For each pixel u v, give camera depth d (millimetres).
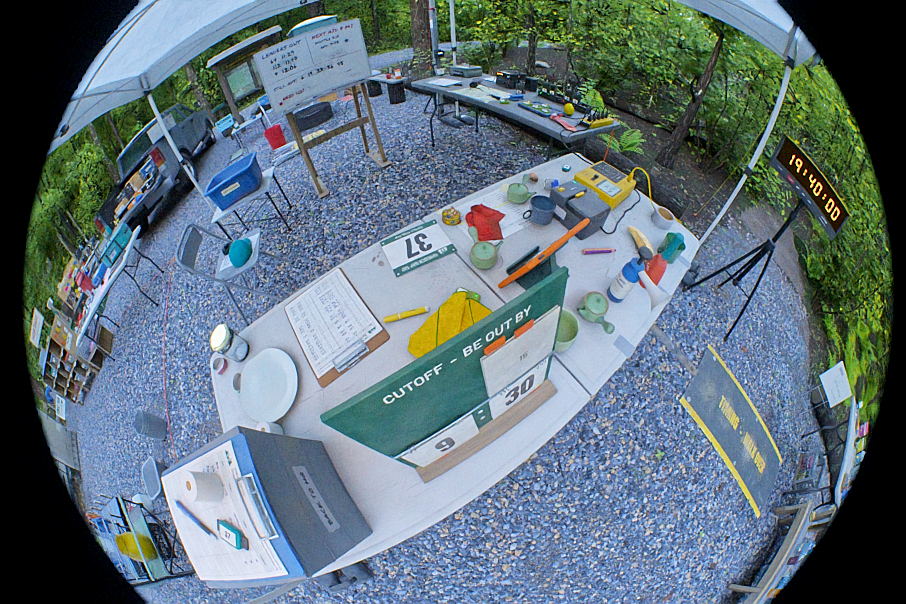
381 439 336
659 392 1198
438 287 738
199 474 192
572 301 697
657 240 816
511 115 1451
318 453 470
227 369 615
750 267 1020
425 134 2800
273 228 2068
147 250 2361
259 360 615
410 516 439
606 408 1200
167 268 2008
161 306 1689
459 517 971
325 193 2231
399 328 677
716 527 634
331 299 725
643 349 1347
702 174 2483
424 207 2031
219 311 1605
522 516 953
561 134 1258
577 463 1068
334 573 728
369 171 2398
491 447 518
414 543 892
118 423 903
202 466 231
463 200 933
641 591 554
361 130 2327
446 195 2103
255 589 553
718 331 1340
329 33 1254
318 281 766
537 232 836
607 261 767
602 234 829
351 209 2088
